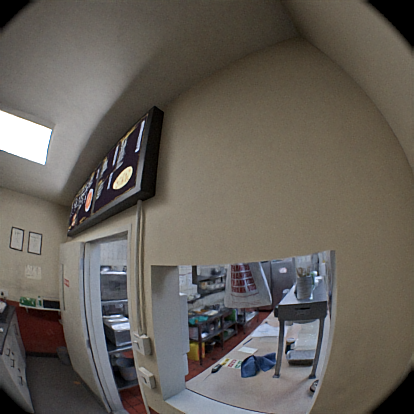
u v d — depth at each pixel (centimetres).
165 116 81.0
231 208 44.1
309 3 11.8
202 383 54.4
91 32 32.4
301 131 35.1
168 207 60.5
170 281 65.3
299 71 36.7
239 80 53.0
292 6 19.8
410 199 14.5
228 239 42.5
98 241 115.5
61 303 134.7
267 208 37.8
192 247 49.4
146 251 63.4
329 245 26.8
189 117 66.4
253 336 110.2
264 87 44.9
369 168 22.8
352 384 9.5
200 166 54.9
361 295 19.1
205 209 49.5
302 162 34.0
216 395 43.5
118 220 86.1
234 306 81.9
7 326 56.6
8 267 122.7
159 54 53.4
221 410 32.2
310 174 32.4
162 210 62.3
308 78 34.5
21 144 76.8
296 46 37.7
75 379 96.3
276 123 40.2
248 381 51.9
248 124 46.2
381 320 13.4
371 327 14.5
